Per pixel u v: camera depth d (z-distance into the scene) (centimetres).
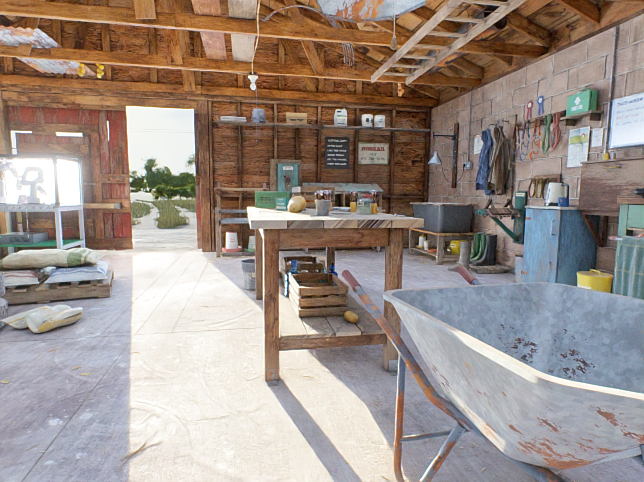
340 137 644.3
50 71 529.0
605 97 343.4
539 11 391.9
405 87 656.9
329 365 211.5
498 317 128.2
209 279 420.9
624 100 325.0
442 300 125.4
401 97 646.1
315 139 637.7
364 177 660.6
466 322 125.1
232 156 616.0
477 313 126.9
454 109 589.0
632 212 263.3
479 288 129.7
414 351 231.3
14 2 325.0
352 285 158.0
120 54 449.7
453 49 358.6
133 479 126.2
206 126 595.1
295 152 633.9
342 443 145.3
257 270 338.7
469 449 142.4
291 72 488.4
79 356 220.6
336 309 222.8
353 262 533.4
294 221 176.4
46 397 176.2
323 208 208.2
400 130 639.5
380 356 223.8
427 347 105.0
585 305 120.8
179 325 273.6
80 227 566.7
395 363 204.6
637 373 101.2
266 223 174.2
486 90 511.1
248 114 613.5
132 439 146.7
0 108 541.2
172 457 136.9
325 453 139.6
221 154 612.3
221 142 610.6
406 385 189.9
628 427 57.7
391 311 201.1
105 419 159.5
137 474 128.5
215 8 340.4
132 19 342.6
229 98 597.3
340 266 503.0
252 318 290.3
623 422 57.2
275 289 188.2
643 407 50.5
